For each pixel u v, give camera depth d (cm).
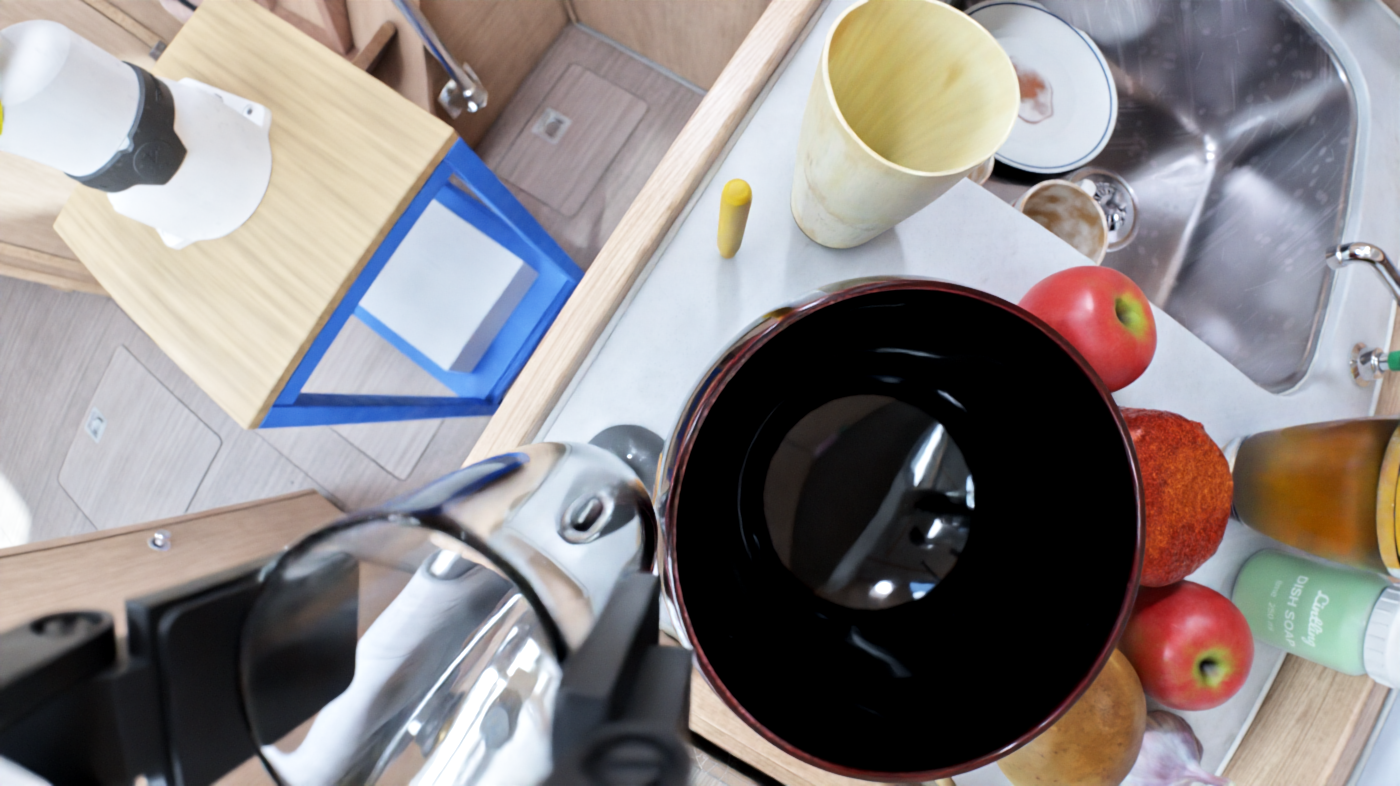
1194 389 27.5
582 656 5.7
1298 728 21.7
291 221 48.5
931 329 22.1
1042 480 21.2
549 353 26.3
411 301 95.6
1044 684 16.9
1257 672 25.5
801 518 26.0
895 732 18.1
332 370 119.9
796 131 29.4
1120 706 19.3
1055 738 19.6
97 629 5.0
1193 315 40.9
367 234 48.2
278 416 49.8
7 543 116.2
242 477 117.5
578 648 6.1
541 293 105.6
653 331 28.4
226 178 44.8
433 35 84.4
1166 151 46.8
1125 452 16.0
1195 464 21.2
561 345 26.4
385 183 48.7
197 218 45.3
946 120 21.7
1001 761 21.3
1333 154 32.0
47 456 118.8
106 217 49.1
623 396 28.0
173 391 120.0
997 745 15.2
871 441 26.3
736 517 24.7
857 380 25.5
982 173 38.2
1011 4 47.0
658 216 27.0
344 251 48.0
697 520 22.7
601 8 116.0
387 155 49.0
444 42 97.2
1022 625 19.8
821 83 17.6
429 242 96.7
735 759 30.0
